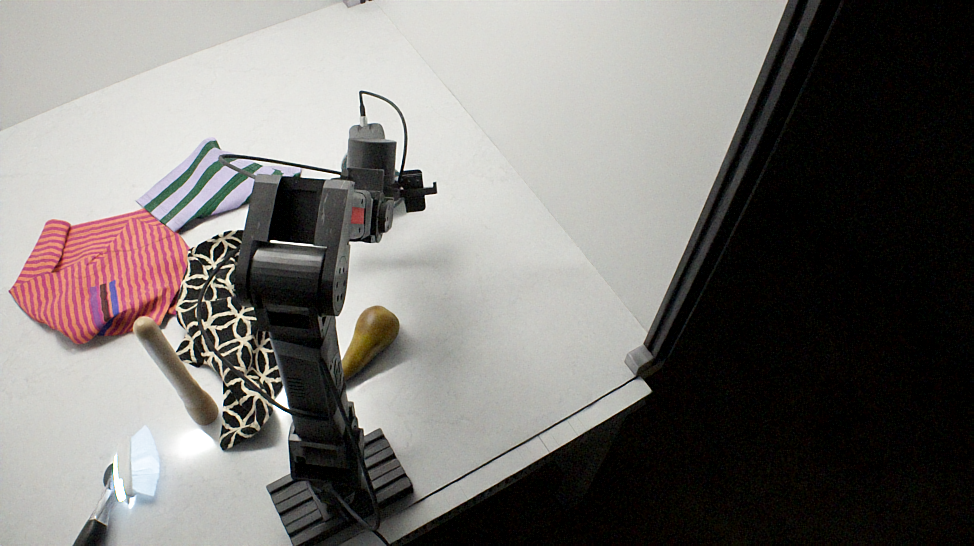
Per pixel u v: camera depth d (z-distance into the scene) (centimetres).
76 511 87.0
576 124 99.0
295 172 120.7
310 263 59.2
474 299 108.2
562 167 107.9
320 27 144.3
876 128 183.1
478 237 114.9
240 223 114.9
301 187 62.5
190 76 135.0
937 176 171.7
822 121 199.1
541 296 109.0
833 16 54.6
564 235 115.7
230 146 124.5
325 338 64.5
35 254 109.2
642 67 80.6
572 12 88.0
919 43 160.1
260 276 58.8
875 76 176.1
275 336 63.7
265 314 60.7
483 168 123.3
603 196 100.8
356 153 88.5
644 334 105.8
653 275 97.7
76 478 89.5
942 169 169.4
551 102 102.5
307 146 125.0
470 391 99.7
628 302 107.3
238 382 94.3
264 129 127.1
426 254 112.6
